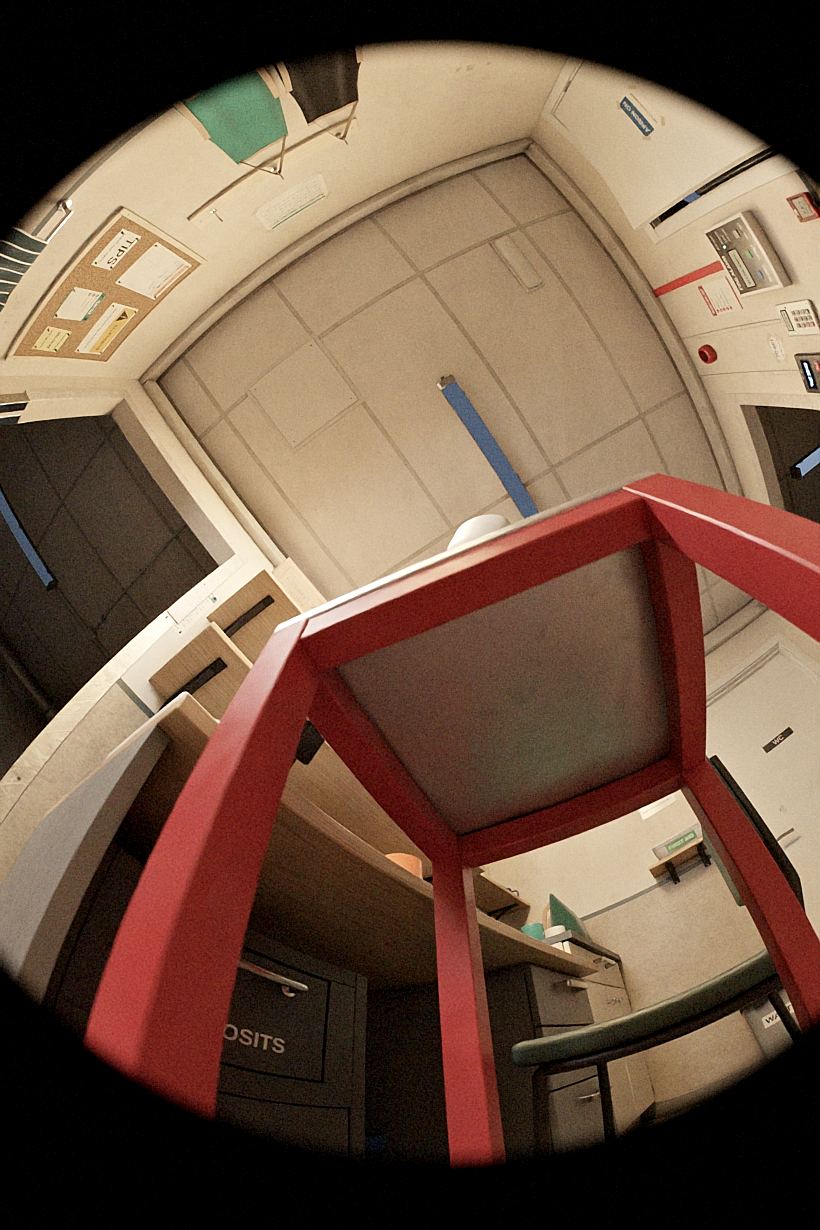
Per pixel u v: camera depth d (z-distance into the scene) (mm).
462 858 442
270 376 1706
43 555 1965
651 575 323
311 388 1750
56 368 904
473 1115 144
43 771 517
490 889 1571
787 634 1947
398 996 692
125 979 72
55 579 2026
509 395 1817
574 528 282
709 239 835
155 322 1190
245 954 325
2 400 663
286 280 1507
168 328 1306
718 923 1072
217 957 104
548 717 397
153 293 991
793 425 1841
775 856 332
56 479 1777
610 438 1913
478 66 458
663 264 1225
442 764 416
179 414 1737
